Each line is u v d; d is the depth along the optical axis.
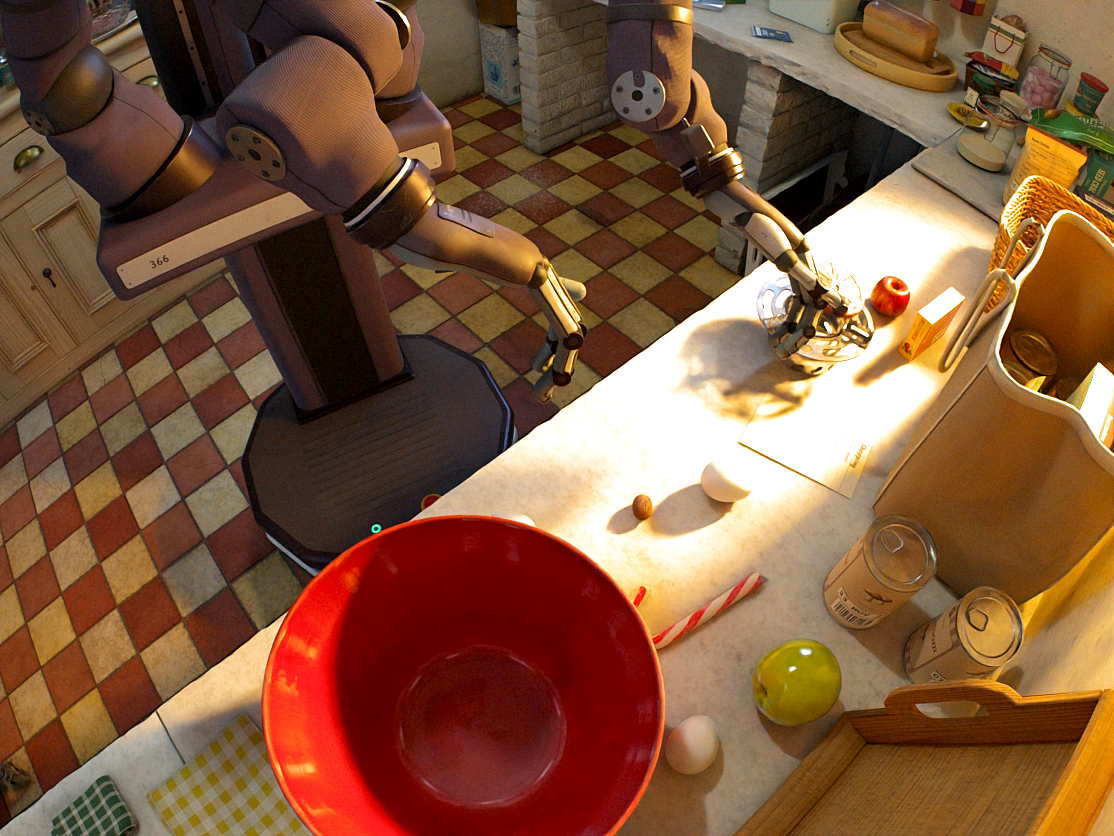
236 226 0.658
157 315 1.944
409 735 0.532
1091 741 0.243
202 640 1.334
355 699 0.512
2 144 1.193
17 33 0.363
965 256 0.908
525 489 0.680
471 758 0.522
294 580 1.428
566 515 0.663
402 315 1.896
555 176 2.292
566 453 0.704
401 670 0.555
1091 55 1.110
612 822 0.376
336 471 1.298
